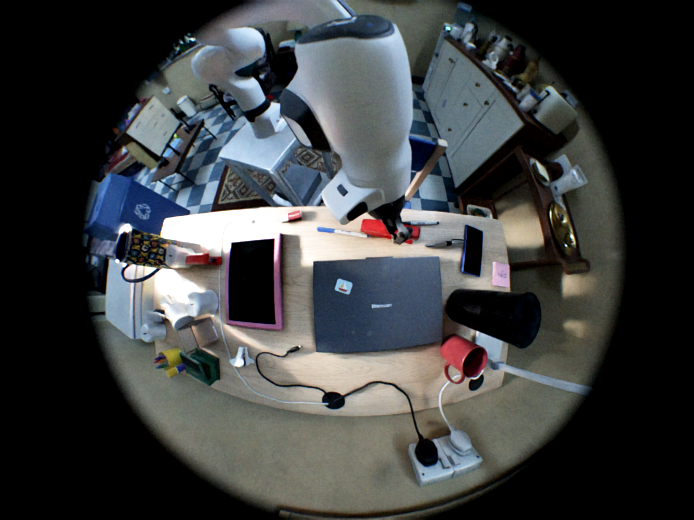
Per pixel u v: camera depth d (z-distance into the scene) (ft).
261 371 1.044
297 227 1.275
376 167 0.444
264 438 0.668
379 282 1.128
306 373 1.061
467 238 1.253
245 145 1.691
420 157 1.478
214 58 0.575
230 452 0.460
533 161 1.624
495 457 0.388
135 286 0.976
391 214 0.750
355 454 0.644
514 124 1.622
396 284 1.127
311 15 0.244
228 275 1.133
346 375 1.067
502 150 2.168
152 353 1.037
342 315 1.081
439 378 1.060
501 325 0.594
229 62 0.684
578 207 1.359
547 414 0.475
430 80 3.941
